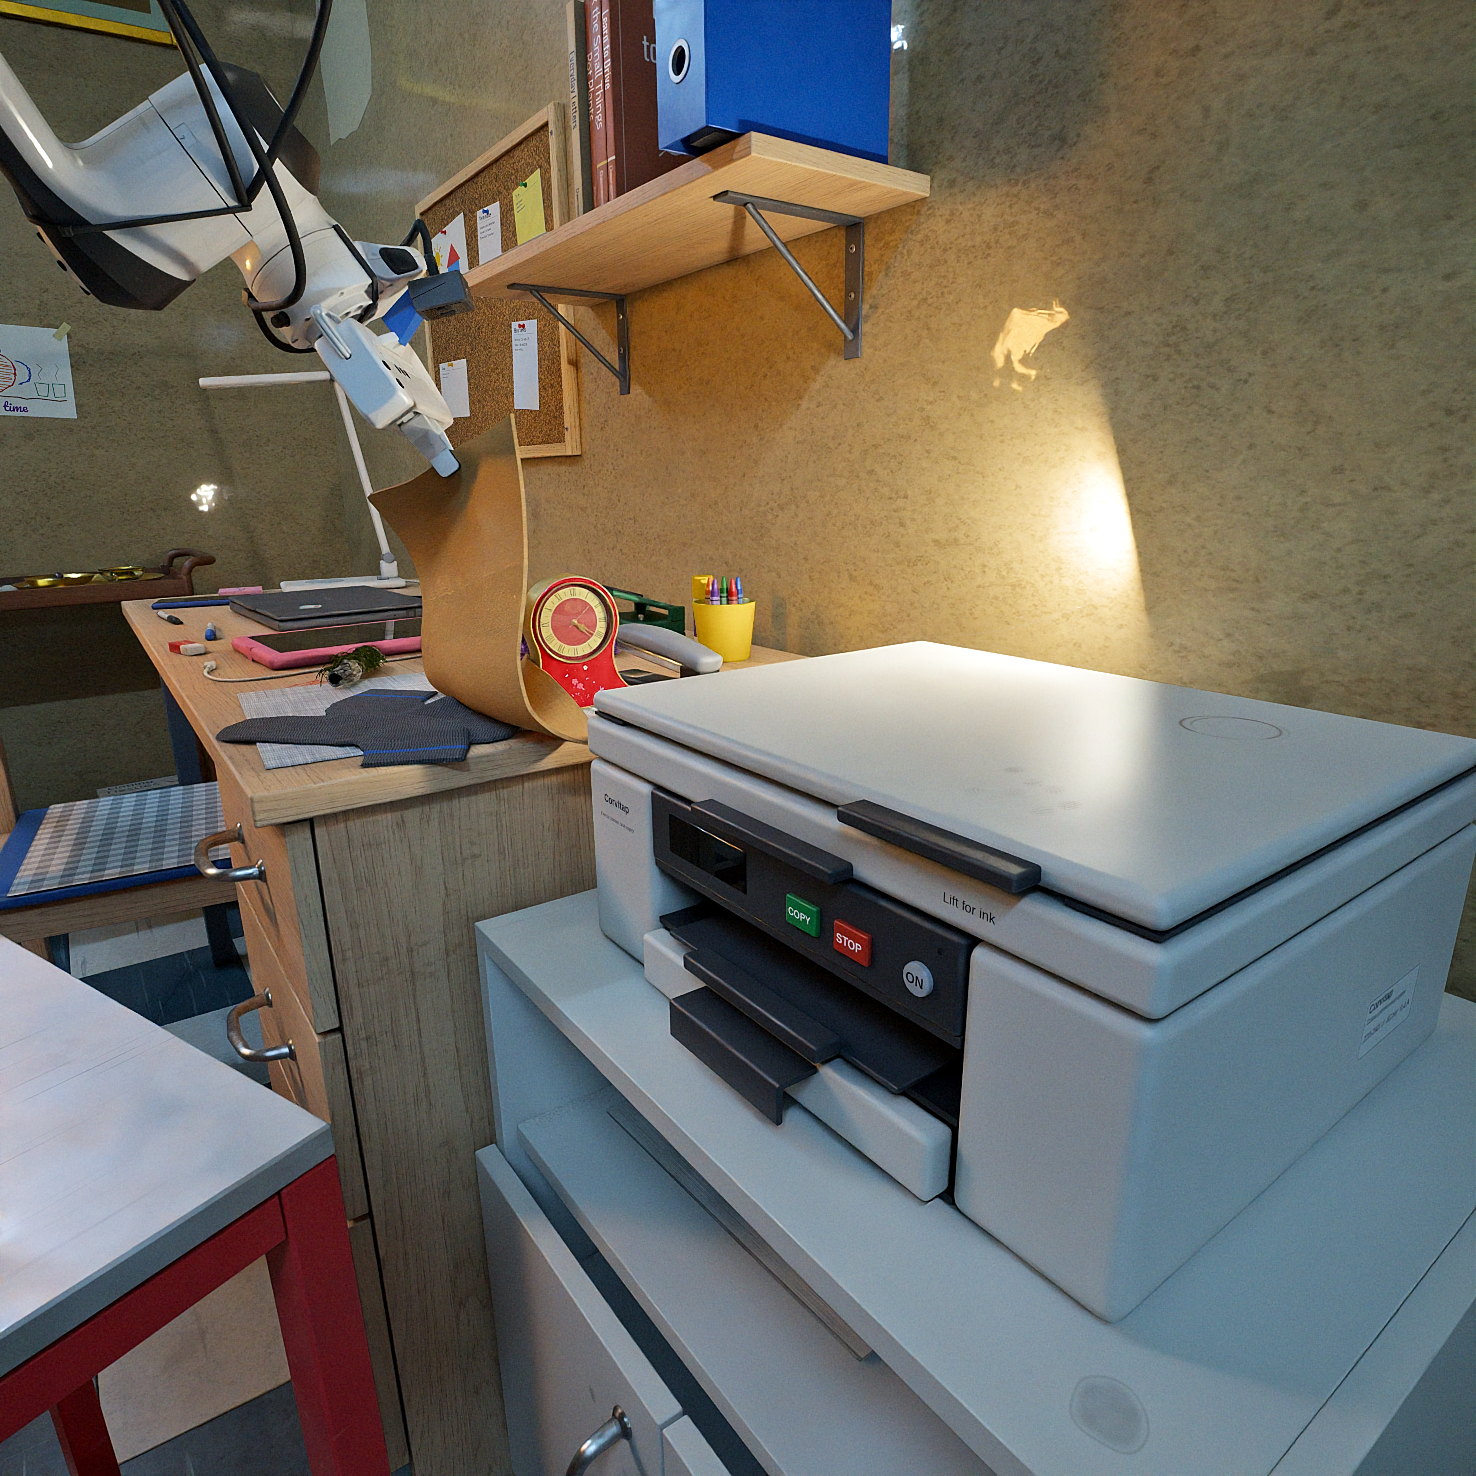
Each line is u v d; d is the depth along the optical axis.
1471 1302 0.375
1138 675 0.768
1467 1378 0.417
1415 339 0.573
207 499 2.509
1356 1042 0.458
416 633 1.174
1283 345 0.636
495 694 0.717
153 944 1.994
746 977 0.519
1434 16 0.535
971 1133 0.406
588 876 0.809
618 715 0.618
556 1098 0.784
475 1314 0.838
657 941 0.597
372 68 1.955
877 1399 0.528
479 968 0.733
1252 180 0.632
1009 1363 0.355
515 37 1.432
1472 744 0.492
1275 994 0.379
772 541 1.129
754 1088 0.475
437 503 0.790
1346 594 0.631
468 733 0.742
